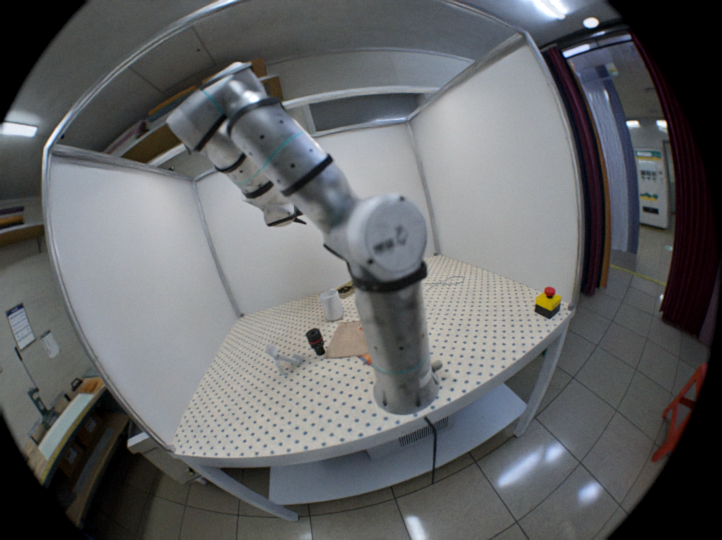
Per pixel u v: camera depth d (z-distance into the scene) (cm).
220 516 49.8
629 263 111.7
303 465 73.3
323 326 84.7
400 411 38.1
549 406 70.1
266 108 26.4
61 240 17.8
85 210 26.0
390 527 46.6
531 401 58.6
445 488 58.8
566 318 41.3
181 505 48.2
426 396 38.3
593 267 116.6
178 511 42.6
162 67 54.1
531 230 56.3
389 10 64.1
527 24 42.2
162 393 41.3
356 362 59.1
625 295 87.6
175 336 58.3
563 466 33.8
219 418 44.6
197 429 40.0
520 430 63.5
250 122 26.2
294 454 33.9
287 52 94.6
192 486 65.9
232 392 55.4
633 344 50.3
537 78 27.2
